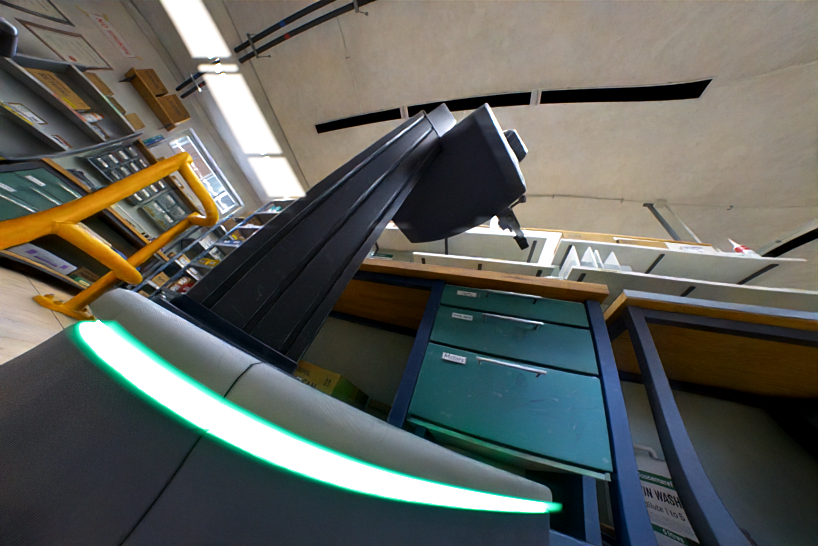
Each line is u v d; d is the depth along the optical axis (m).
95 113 1.811
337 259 0.254
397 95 2.015
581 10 1.196
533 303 0.704
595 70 1.390
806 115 1.207
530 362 0.582
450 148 0.567
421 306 1.061
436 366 0.623
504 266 1.269
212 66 2.117
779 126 1.253
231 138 3.049
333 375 0.705
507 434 0.474
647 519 0.321
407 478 0.070
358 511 0.057
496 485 0.108
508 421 0.492
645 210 1.953
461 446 0.711
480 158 0.560
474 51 1.574
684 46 1.152
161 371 0.056
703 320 0.535
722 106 1.263
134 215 2.357
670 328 0.625
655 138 1.529
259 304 0.183
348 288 1.177
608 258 1.196
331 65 1.966
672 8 1.080
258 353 0.171
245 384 0.055
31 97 1.629
